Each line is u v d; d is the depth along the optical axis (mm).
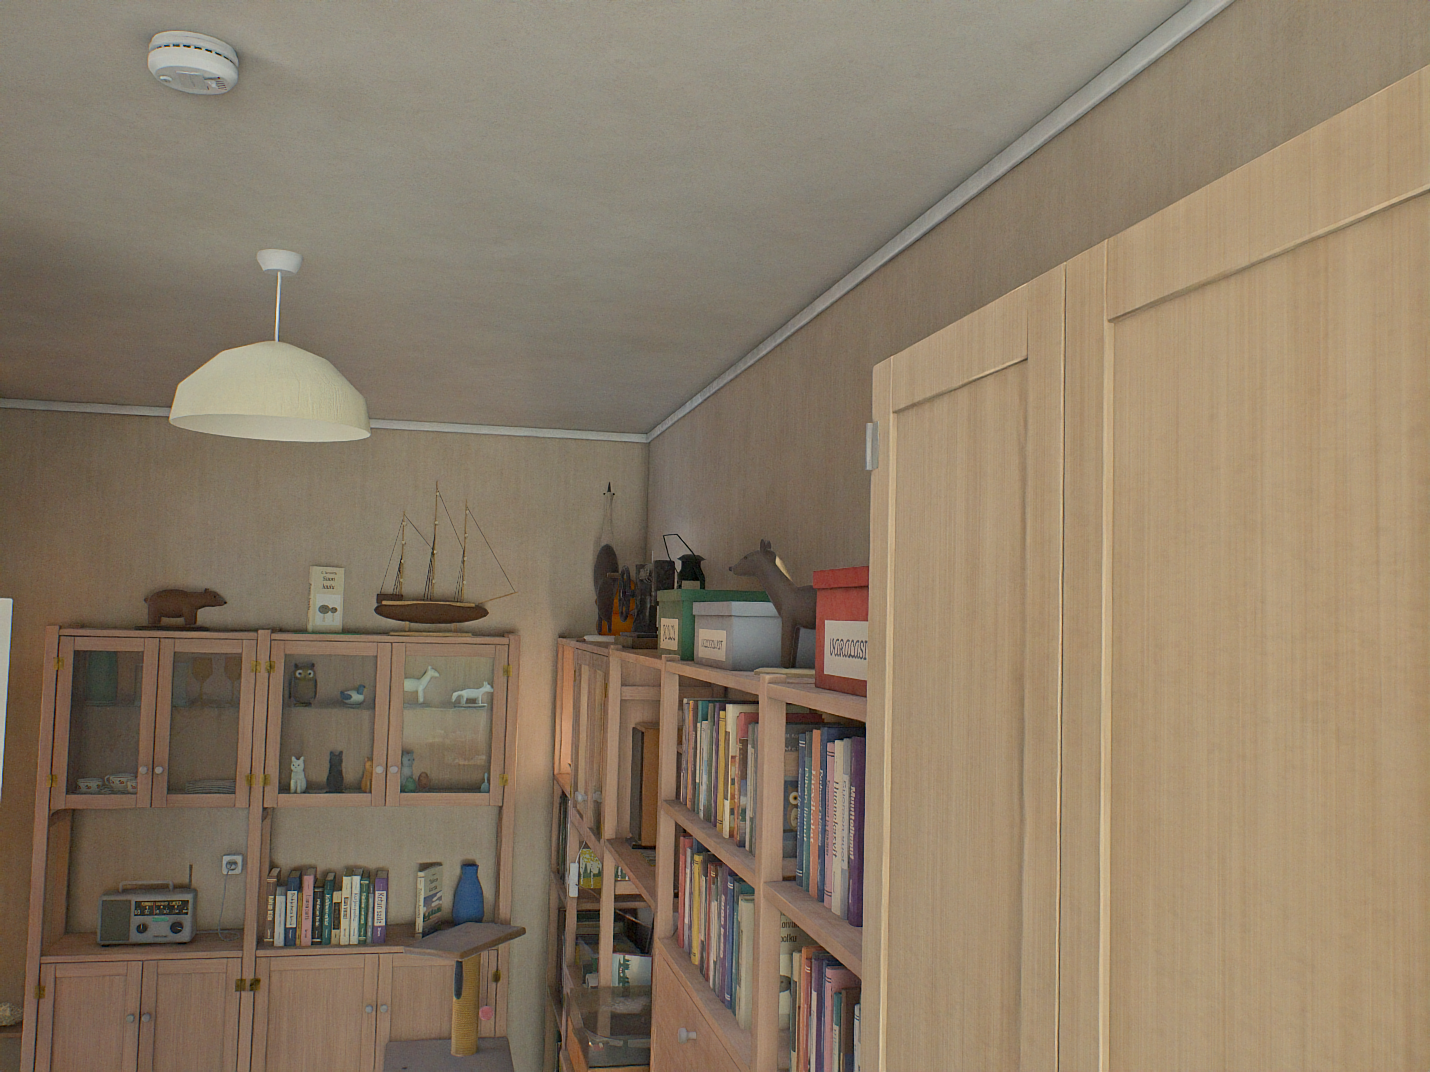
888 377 1242
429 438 4940
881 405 1258
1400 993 576
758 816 1933
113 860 4619
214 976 4369
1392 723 587
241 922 4699
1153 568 786
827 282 2743
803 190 2158
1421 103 577
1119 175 1633
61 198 2303
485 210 2309
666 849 2718
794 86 1737
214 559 4748
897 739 1198
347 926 4508
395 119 1890
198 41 1619
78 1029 4270
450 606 4638
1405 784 578
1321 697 634
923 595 1149
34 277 2873
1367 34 1201
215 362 2509
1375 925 593
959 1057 1035
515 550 4987
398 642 4575
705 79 1722
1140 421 807
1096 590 840
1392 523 592
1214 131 1434
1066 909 862
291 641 4478
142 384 4249
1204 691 730
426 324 3246
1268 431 683
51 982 4256
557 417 4738
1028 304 953
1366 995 597
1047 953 886
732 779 2274
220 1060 4359
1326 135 638
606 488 5077
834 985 1704
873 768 1241
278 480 4812
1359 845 605
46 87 1805
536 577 4999
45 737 4292
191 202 2306
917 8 1507
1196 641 739
